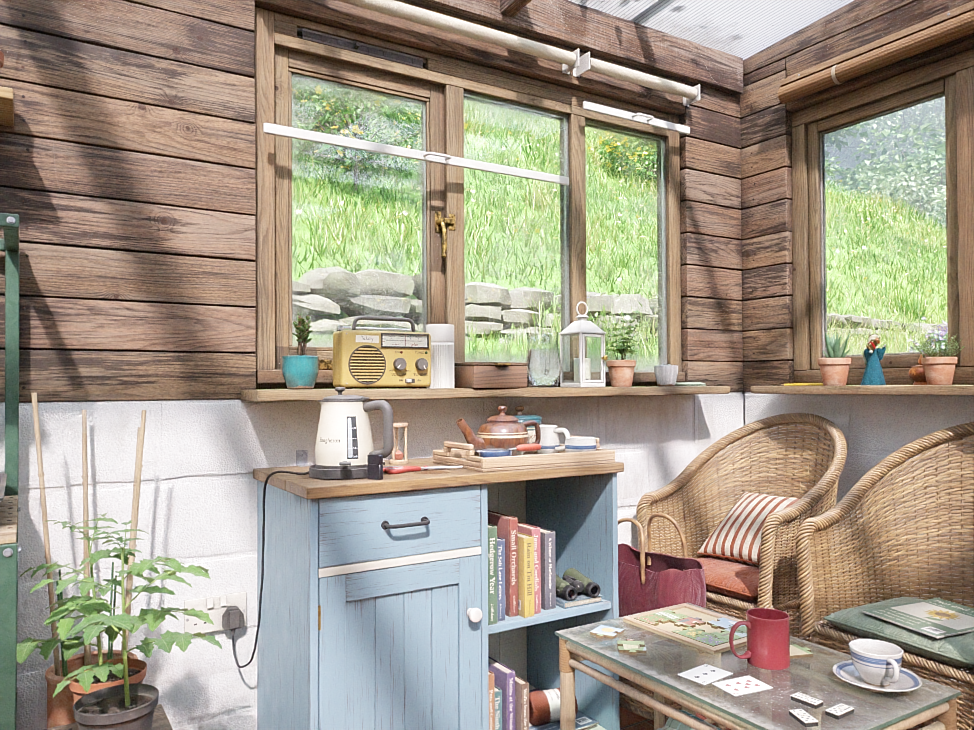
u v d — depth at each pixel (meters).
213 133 1.883
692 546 2.646
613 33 2.549
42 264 1.686
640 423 2.627
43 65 1.693
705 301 2.809
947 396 2.275
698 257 2.792
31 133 1.678
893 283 8.483
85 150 1.733
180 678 1.822
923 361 2.204
